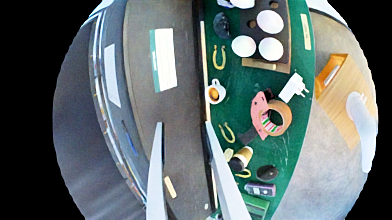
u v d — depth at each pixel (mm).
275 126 483
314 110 1037
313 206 1313
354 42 477
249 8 353
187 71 502
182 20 414
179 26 414
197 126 628
